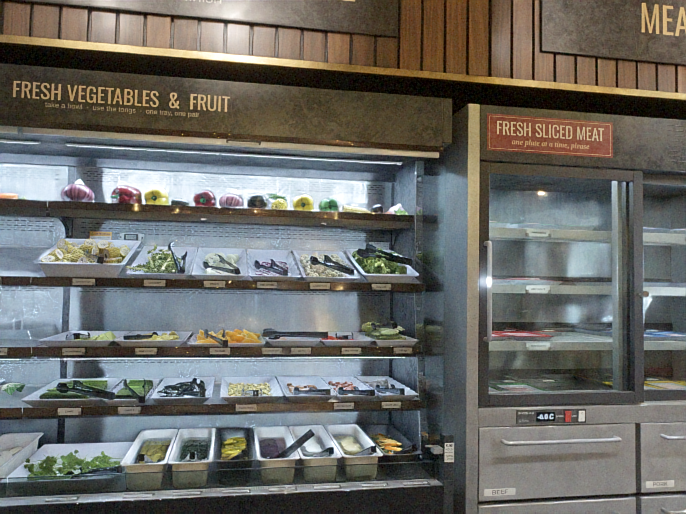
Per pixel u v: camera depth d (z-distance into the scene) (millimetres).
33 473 2148
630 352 2525
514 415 2374
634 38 2703
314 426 2828
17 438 2587
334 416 2983
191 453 2204
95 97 2155
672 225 3284
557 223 3170
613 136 2514
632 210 2536
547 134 2458
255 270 2613
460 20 2574
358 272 2723
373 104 2347
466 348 2353
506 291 2519
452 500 2280
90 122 2149
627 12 2703
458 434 2410
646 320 3241
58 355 2322
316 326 2988
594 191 3128
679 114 2980
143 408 2299
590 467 2424
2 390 2535
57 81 2134
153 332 2569
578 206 3198
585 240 3108
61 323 2769
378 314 3049
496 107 2422
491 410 2358
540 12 2636
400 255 2738
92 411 2265
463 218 2419
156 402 2418
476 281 2371
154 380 2779
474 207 2384
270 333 2576
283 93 2283
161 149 2578
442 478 2293
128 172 2856
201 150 2615
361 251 2661
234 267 2454
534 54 2632
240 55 2382
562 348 2554
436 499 2271
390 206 3088
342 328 3012
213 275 2379
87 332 2514
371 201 3070
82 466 2328
